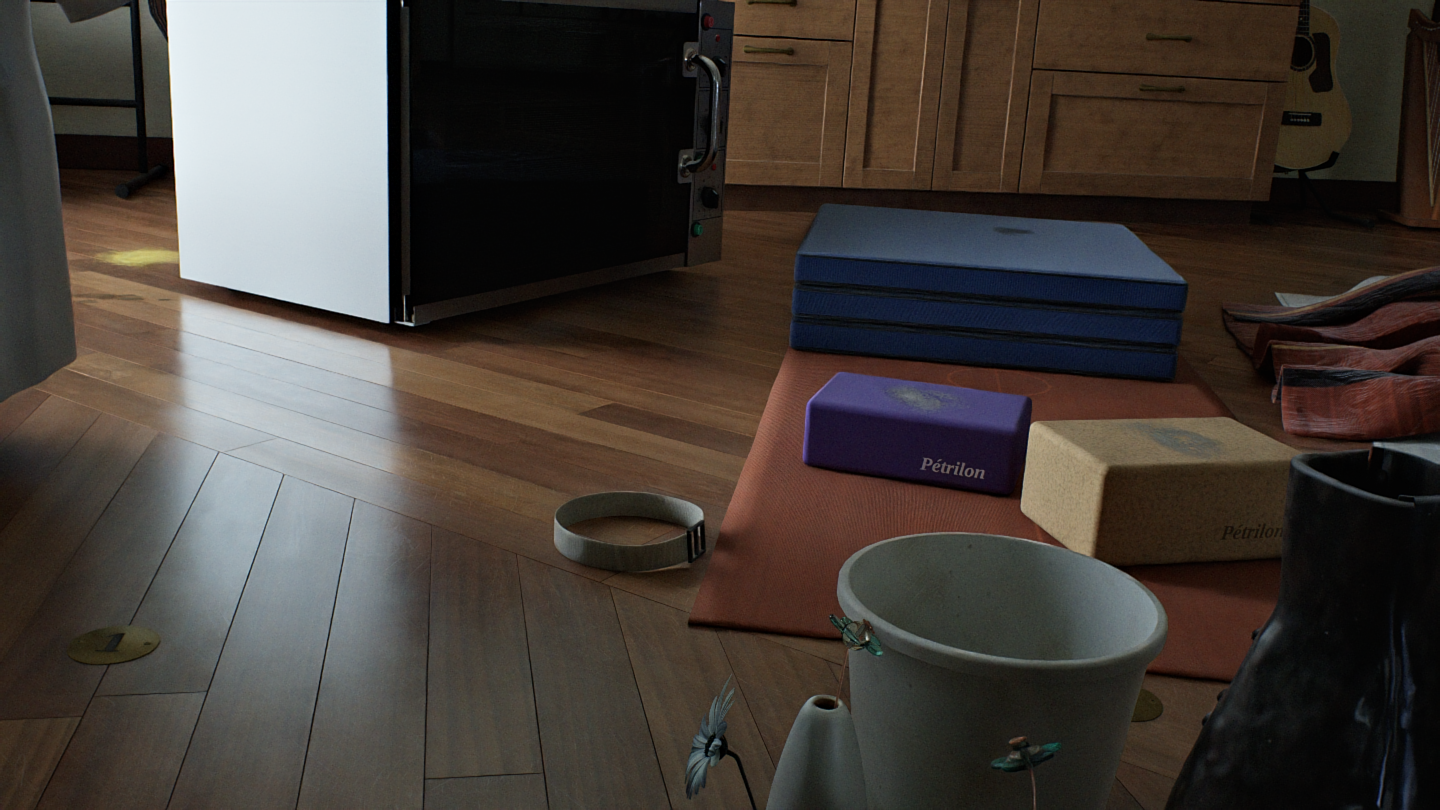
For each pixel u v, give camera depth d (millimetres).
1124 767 900
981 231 2255
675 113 2406
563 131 2148
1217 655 1065
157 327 1939
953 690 729
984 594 892
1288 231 3697
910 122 3479
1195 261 3078
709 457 1495
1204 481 1223
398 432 1522
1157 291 1890
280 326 1986
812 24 3355
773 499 1362
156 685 936
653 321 2155
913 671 741
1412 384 1711
